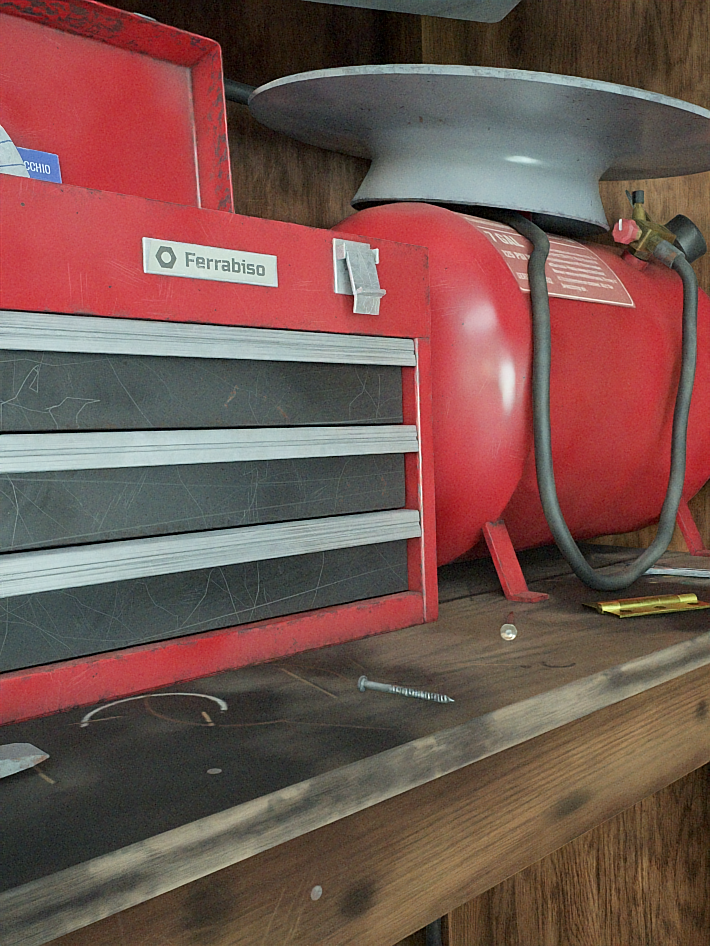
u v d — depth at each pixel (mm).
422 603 572
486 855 415
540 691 417
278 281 491
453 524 659
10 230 391
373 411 557
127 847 271
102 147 716
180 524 464
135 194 733
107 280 422
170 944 301
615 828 1088
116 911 266
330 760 337
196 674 457
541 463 613
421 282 569
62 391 420
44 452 403
